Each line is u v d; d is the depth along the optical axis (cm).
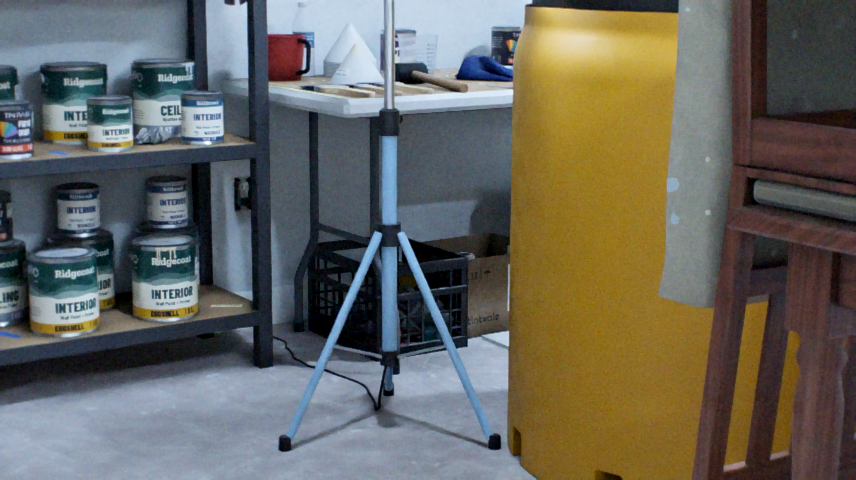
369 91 355.2
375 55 436.4
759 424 210.2
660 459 279.5
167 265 365.7
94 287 357.6
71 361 389.7
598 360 283.8
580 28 279.3
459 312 411.5
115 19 389.0
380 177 444.6
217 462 312.6
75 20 382.9
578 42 279.1
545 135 288.7
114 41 389.8
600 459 287.0
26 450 320.0
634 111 270.3
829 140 180.6
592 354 284.6
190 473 306.1
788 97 206.0
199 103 365.1
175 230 387.3
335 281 405.9
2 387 366.2
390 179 321.6
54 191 387.3
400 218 451.3
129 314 376.2
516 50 305.4
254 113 370.6
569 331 288.5
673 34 266.1
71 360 390.6
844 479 223.8
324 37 425.6
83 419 341.3
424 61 401.3
